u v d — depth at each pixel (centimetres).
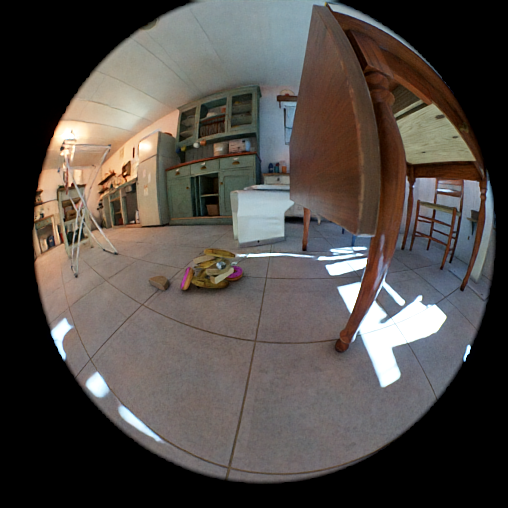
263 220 101.6
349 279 57.1
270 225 105.0
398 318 28.0
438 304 21.6
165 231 153.7
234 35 45.3
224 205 172.2
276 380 20.8
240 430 9.2
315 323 36.7
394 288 43.1
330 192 17.4
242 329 35.9
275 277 63.7
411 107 11.0
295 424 10.3
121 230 178.4
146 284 50.0
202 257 67.8
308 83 18.2
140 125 164.0
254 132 158.4
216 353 27.1
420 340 15.6
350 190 11.7
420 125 13.7
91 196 200.6
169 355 22.8
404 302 33.3
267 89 154.1
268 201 93.3
